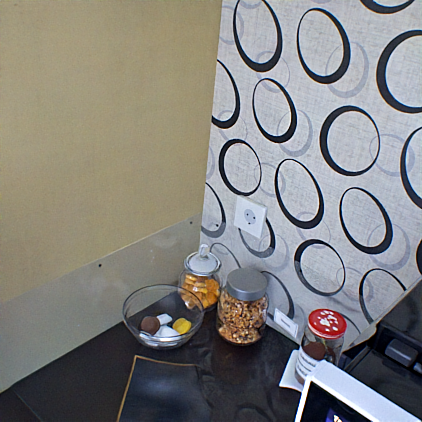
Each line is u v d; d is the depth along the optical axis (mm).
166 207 1310
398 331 595
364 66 990
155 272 1387
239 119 1240
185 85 1184
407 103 958
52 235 1071
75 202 1081
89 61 968
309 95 1091
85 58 959
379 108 997
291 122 1143
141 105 1109
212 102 1278
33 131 940
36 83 906
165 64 1112
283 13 1070
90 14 930
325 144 1103
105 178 1116
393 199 1039
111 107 1050
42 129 952
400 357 580
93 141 1051
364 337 638
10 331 1092
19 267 1041
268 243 1308
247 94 1200
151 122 1151
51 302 1146
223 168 1329
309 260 1236
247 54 1164
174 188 1303
